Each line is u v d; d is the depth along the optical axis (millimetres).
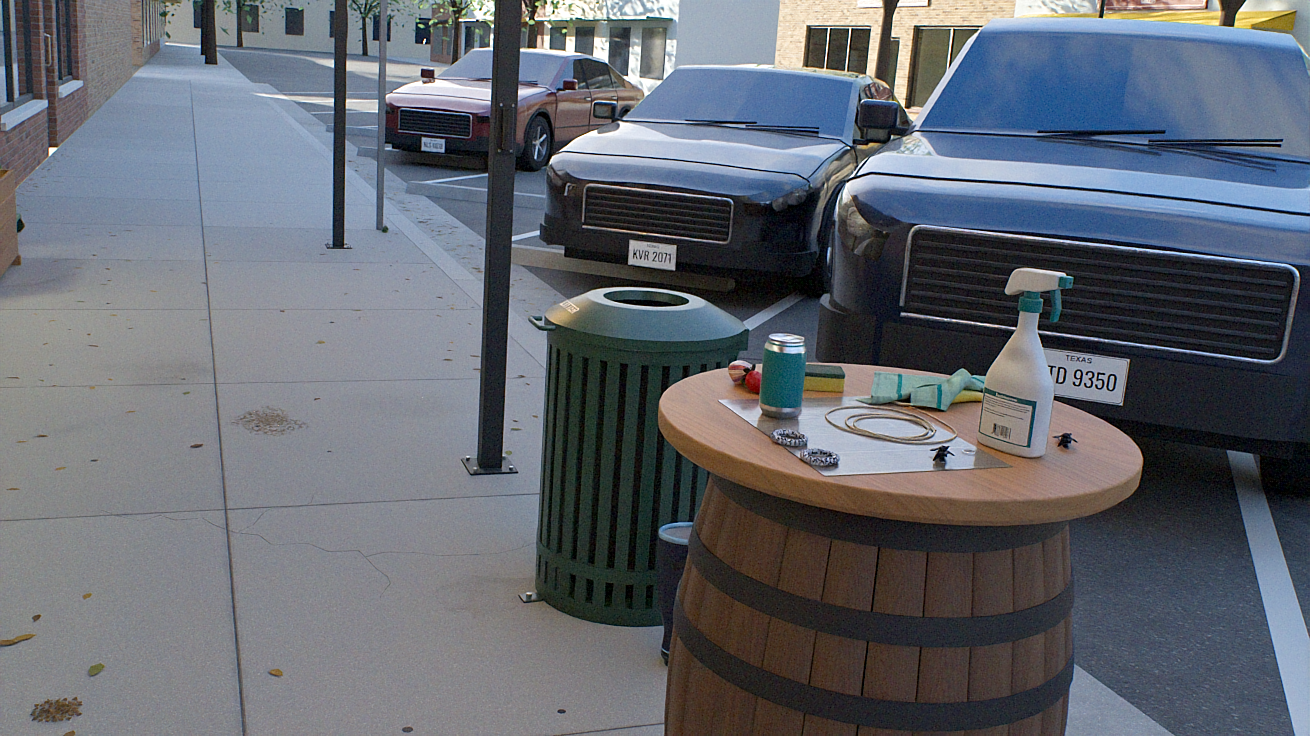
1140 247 4021
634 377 3173
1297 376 3935
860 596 1775
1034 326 1831
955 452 1844
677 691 2016
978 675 1791
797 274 7772
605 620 3335
